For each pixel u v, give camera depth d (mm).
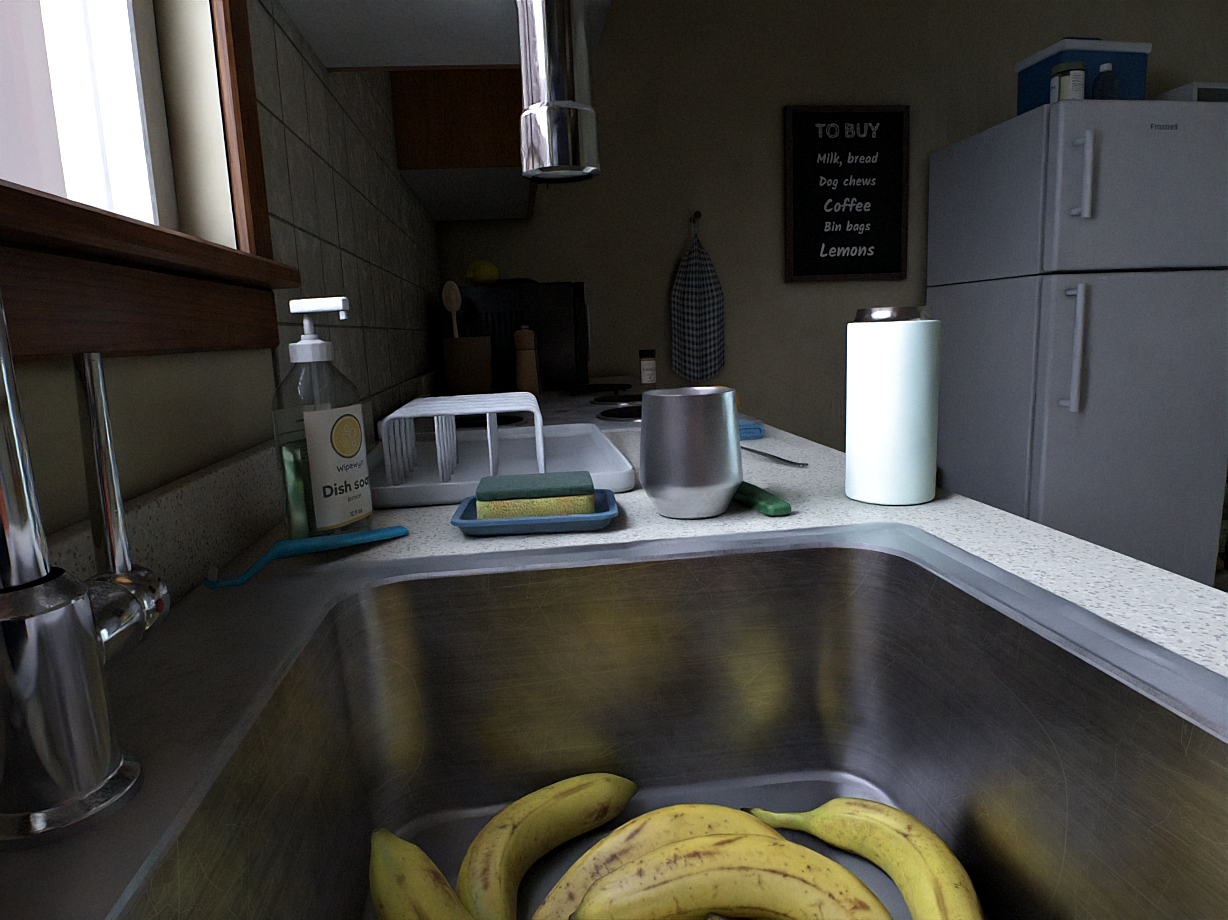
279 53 782
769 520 590
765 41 2396
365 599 471
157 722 305
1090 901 321
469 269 1972
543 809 455
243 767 293
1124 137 1902
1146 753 294
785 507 597
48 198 323
